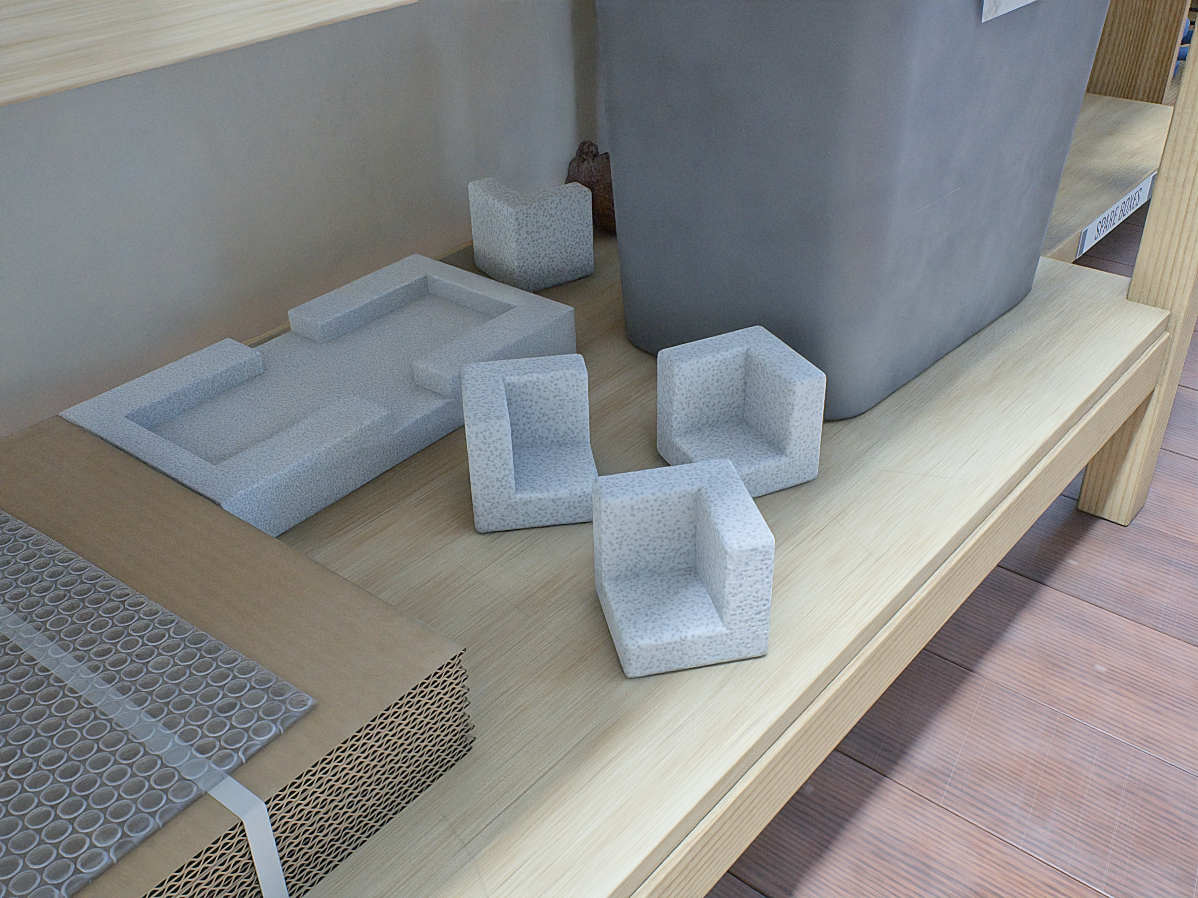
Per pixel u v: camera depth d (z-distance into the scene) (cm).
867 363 76.9
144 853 43.8
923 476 73.8
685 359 71.4
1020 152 81.0
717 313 80.7
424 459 76.7
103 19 20.6
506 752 55.7
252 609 55.1
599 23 76.5
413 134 103.9
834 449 76.6
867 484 73.2
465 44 105.1
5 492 63.5
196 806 45.5
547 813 52.7
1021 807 77.5
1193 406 118.2
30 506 62.4
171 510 61.8
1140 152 146.5
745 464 70.8
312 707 49.7
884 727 83.5
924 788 78.9
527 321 83.7
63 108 79.9
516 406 71.1
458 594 65.4
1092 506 103.1
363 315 87.1
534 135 115.8
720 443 72.8
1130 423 97.6
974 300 85.7
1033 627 91.8
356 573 67.1
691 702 58.1
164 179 87.2
